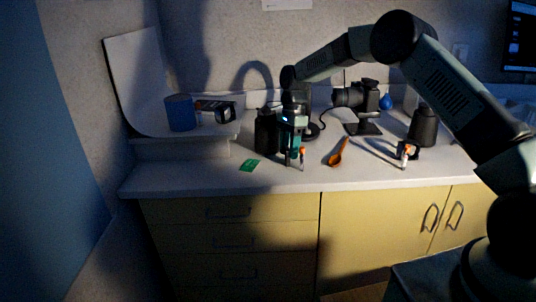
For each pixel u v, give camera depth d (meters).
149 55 0.972
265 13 1.102
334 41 0.594
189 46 1.165
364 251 0.893
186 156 0.889
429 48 0.412
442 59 0.397
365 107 0.921
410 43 0.431
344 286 0.987
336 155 0.853
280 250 0.887
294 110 0.757
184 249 0.887
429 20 1.104
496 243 0.331
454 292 0.381
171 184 0.777
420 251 0.900
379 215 0.814
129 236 0.818
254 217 0.817
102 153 0.705
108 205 0.719
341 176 0.770
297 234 0.852
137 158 0.893
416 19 0.431
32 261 0.433
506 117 0.328
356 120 1.107
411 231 0.850
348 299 0.629
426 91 0.419
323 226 0.835
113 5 0.759
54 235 0.498
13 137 0.414
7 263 0.375
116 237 0.745
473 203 0.798
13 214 0.404
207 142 0.864
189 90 1.260
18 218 0.414
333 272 0.945
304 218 0.819
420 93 0.430
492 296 0.329
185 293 1.010
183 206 0.796
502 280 0.313
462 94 0.371
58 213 0.515
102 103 0.711
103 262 0.672
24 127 0.440
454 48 1.149
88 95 0.651
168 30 1.131
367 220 0.824
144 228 0.921
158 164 0.878
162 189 0.757
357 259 0.912
